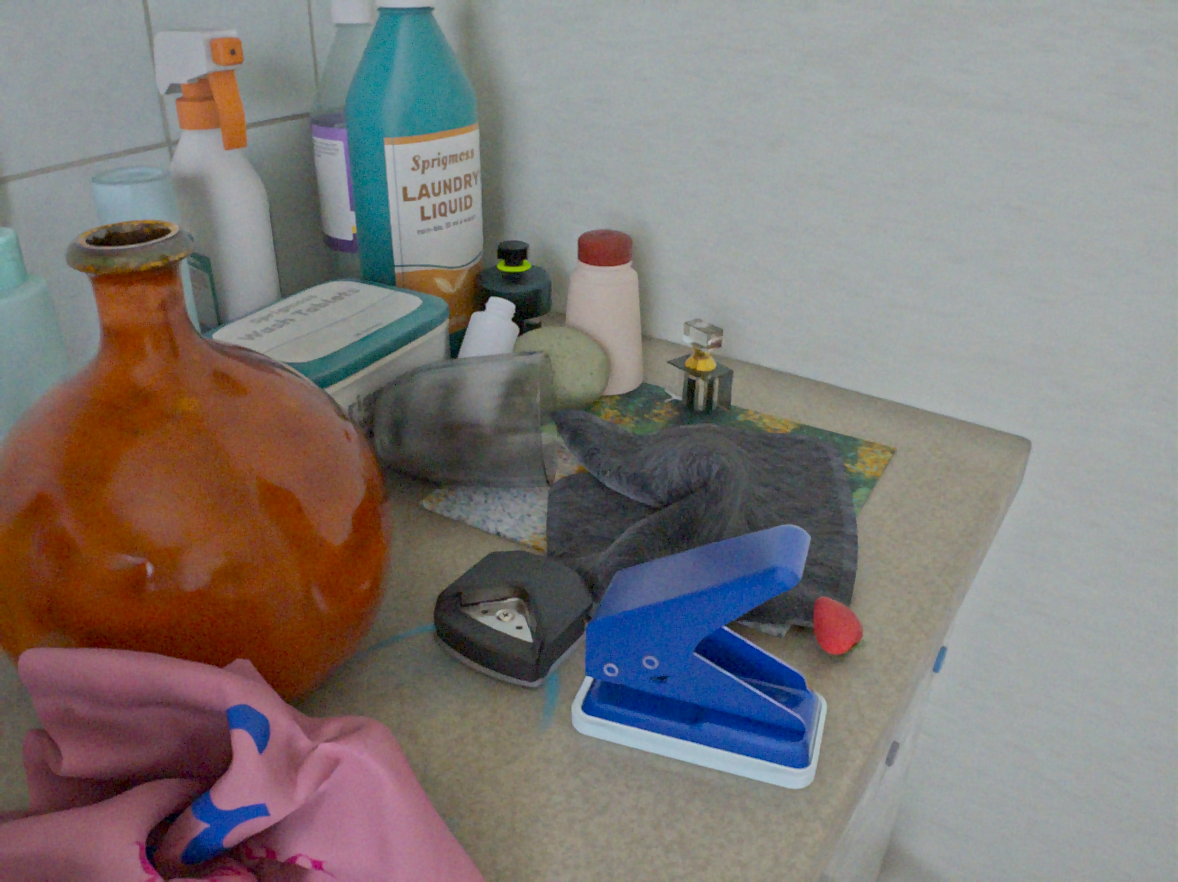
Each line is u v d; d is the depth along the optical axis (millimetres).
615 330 661
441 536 532
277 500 361
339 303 606
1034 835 774
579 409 642
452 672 437
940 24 570
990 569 701
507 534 530
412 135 629
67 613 339
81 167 654
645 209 743
